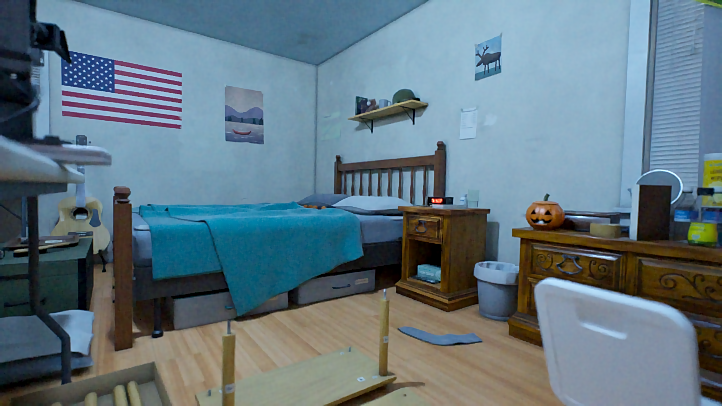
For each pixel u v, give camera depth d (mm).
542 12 2031
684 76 1554
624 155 1697
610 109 1758
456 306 2030
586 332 685
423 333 1659
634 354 616
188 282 1631
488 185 2329
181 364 1334
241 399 1046
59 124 2853
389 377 1188
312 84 4221
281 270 1900
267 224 1850
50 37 991
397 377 1274
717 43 1361
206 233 1673
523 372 1330
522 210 2137
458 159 2529
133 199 3182
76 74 2902
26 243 1949
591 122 1827
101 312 1864
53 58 2813
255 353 1437
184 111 3400
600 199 1796
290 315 1881
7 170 342
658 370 589
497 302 1858
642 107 1638
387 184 3181
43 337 1228
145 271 1525
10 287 1489
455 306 2024
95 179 3010
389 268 3093
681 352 548
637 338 602
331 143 3985
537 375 1310
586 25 1844
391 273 2905
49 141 653
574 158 1896
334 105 3926
